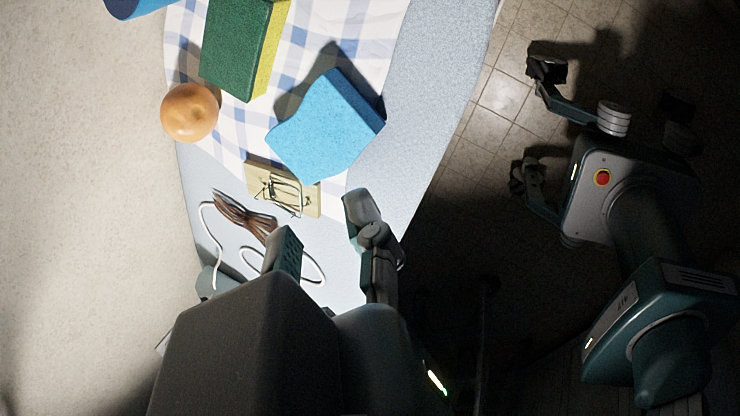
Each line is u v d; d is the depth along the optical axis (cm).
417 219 148.6
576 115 63.7
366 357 5.6
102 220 33.2
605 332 38.2
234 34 22.6
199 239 55.4
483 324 131.3
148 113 34.2
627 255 46.2
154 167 39.8
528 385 153.4
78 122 24.1
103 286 36.8
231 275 58.2
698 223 81.5
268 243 14.0
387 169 28.9
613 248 110.3
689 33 50.7
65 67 19.3
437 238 150.3
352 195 13.6
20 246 20.3
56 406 27.4
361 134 24.3
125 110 30.2
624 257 47.3
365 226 11.5
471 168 121.6
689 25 49.1
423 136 25.4
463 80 21.3
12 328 19.5
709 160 67.6
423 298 170.1
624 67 72.3
